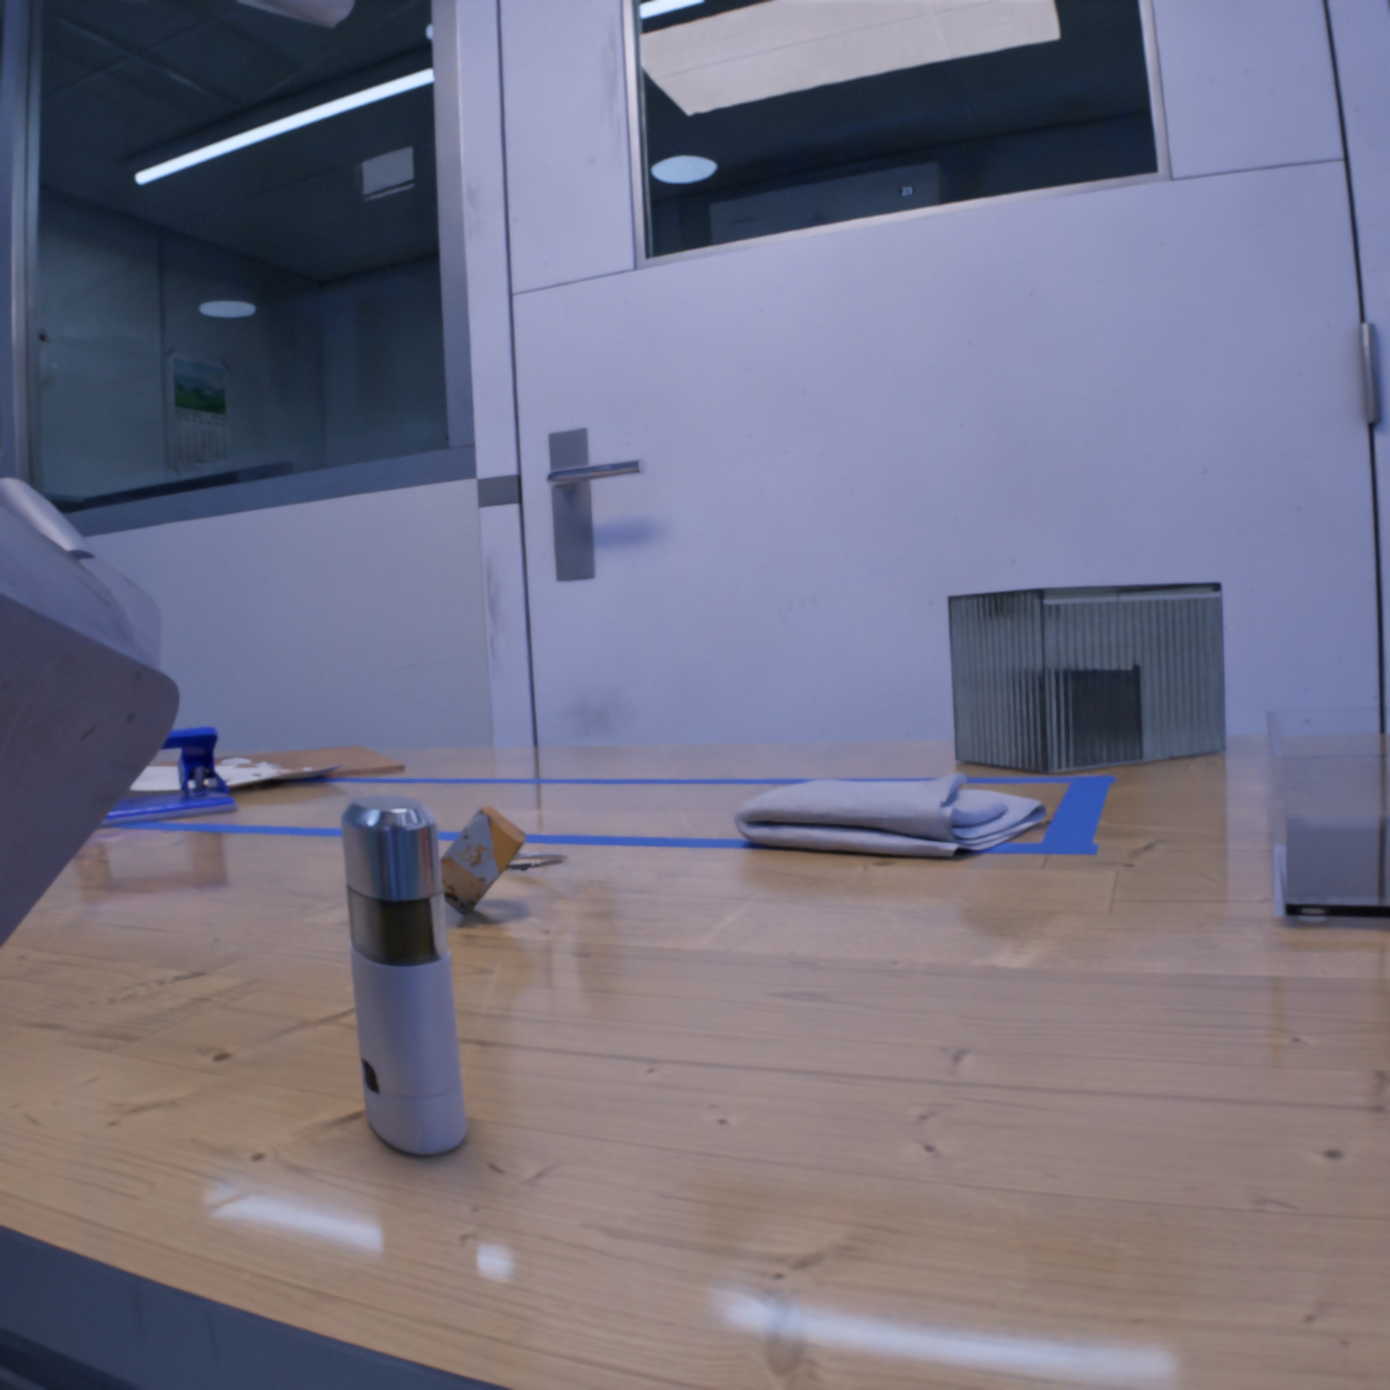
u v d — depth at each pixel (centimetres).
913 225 112.3
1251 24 97.9
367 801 23.8
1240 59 98.7
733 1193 20.3
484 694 136.3
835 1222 19.0
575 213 126.9
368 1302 17.1
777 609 121.2
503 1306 16.9
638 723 128.6
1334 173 96.5
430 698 139.5
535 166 128.5
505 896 46.4
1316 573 100.3
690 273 122.1
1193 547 104.5
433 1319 16.6
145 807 73.8
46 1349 20.9
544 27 126.8
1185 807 57.3
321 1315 16.7
